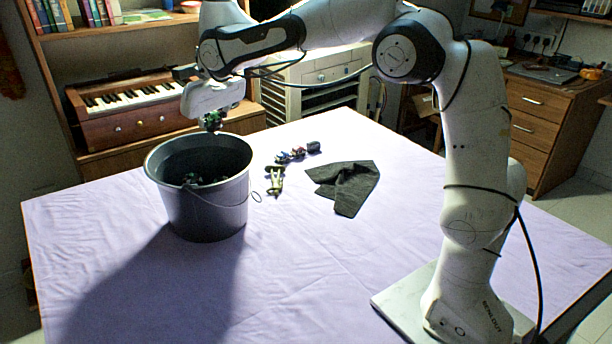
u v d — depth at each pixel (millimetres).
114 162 1659
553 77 2380
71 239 1192
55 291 1032
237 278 1068
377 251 1155
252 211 1305
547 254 1150
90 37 1754
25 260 1985
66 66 1750
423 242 1187
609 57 2535
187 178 1260
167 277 1070
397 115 3300
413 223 1259
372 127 1815
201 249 1158
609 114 2631
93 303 1000
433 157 1596
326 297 1017
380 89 2539
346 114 1930
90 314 974
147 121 1678
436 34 659
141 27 1587
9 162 1796
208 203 1040
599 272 1095
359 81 2251
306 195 1380
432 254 1146
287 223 1256
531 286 1052
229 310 983
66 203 1337
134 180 1451
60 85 1769
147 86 1749
